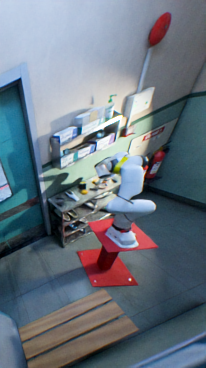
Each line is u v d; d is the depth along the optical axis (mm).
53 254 1841
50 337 963
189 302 1095
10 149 1204
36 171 1357
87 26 816
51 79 924
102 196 1587
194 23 961
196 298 1097
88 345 870
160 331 769
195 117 1328
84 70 946
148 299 1194
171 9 878
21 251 2069
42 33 781
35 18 739
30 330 1032
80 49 872
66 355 872
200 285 1141
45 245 1992
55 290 1512
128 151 1505
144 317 1125
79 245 1800
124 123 1292
